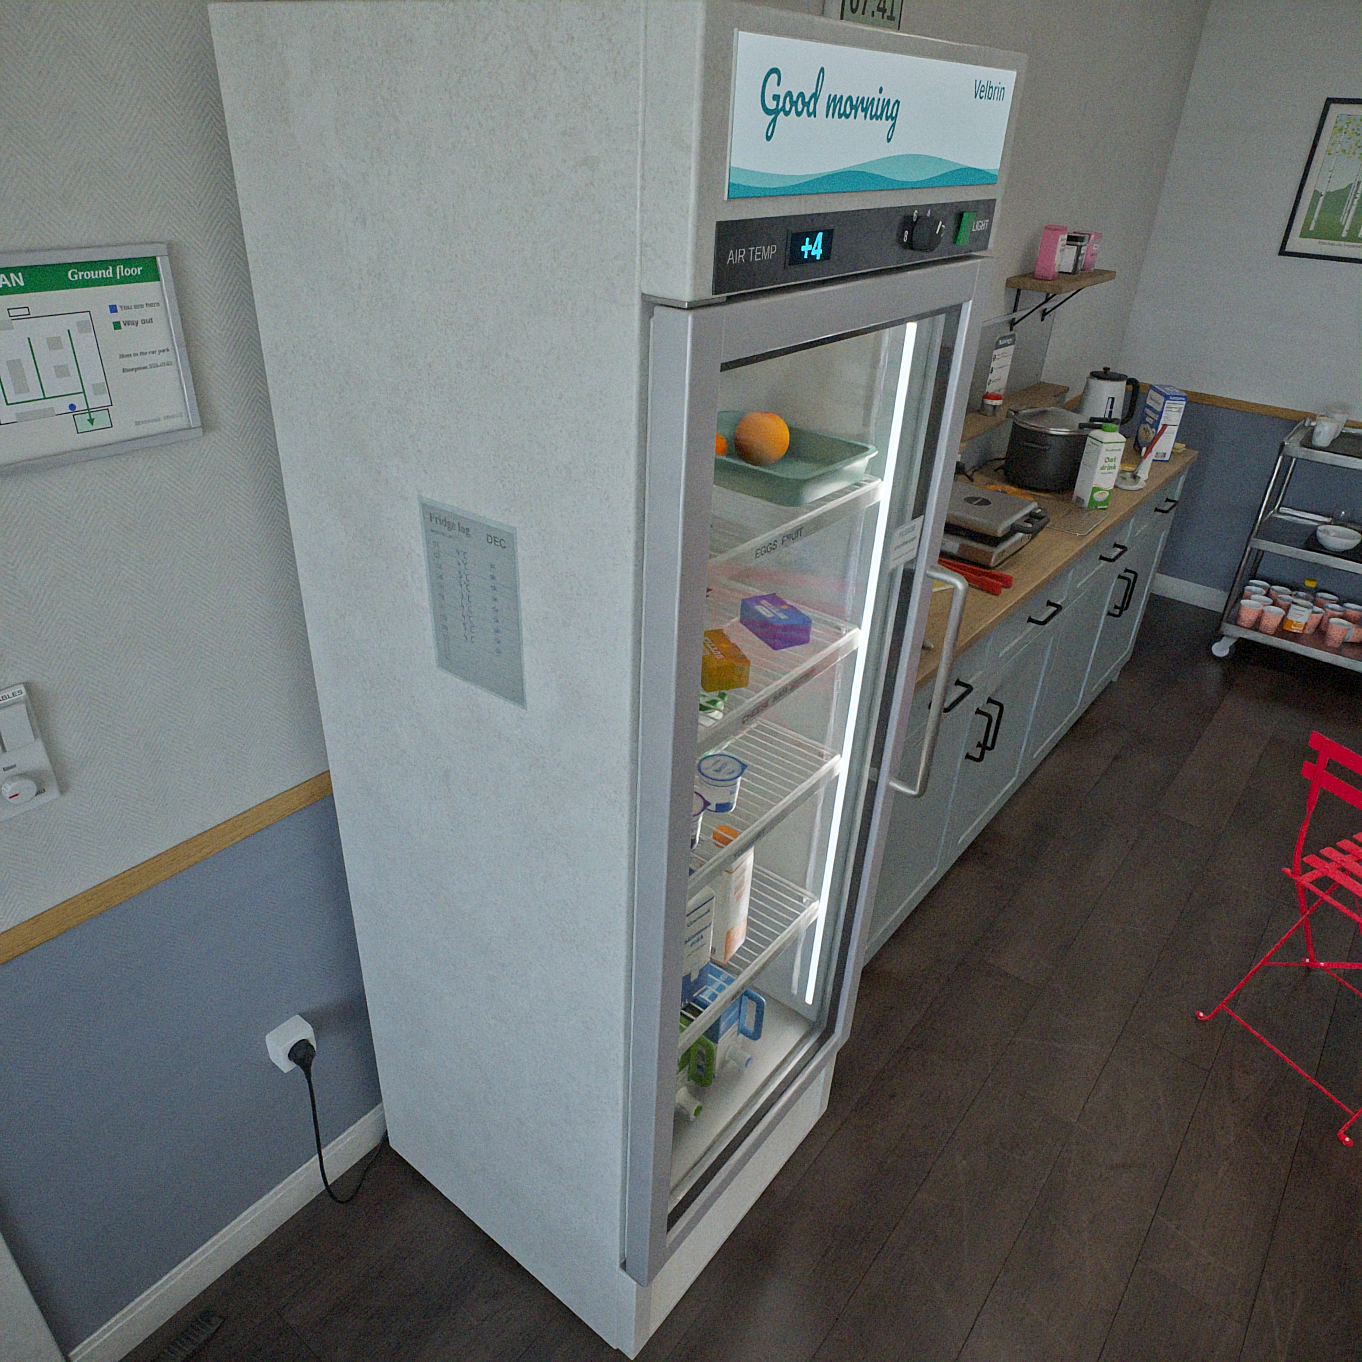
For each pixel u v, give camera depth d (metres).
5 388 1.050
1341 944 2.633
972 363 1.297
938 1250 1.871
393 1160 1.977
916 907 2.680
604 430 0.914
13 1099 1.345
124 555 1.215
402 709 1.319
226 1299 1.737
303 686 1.491
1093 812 3.088
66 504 1.142
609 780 1.103
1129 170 3.592
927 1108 2.138
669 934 1.164
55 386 1.087
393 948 1.614
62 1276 1.511
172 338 1.166
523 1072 1.494
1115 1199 1.977
